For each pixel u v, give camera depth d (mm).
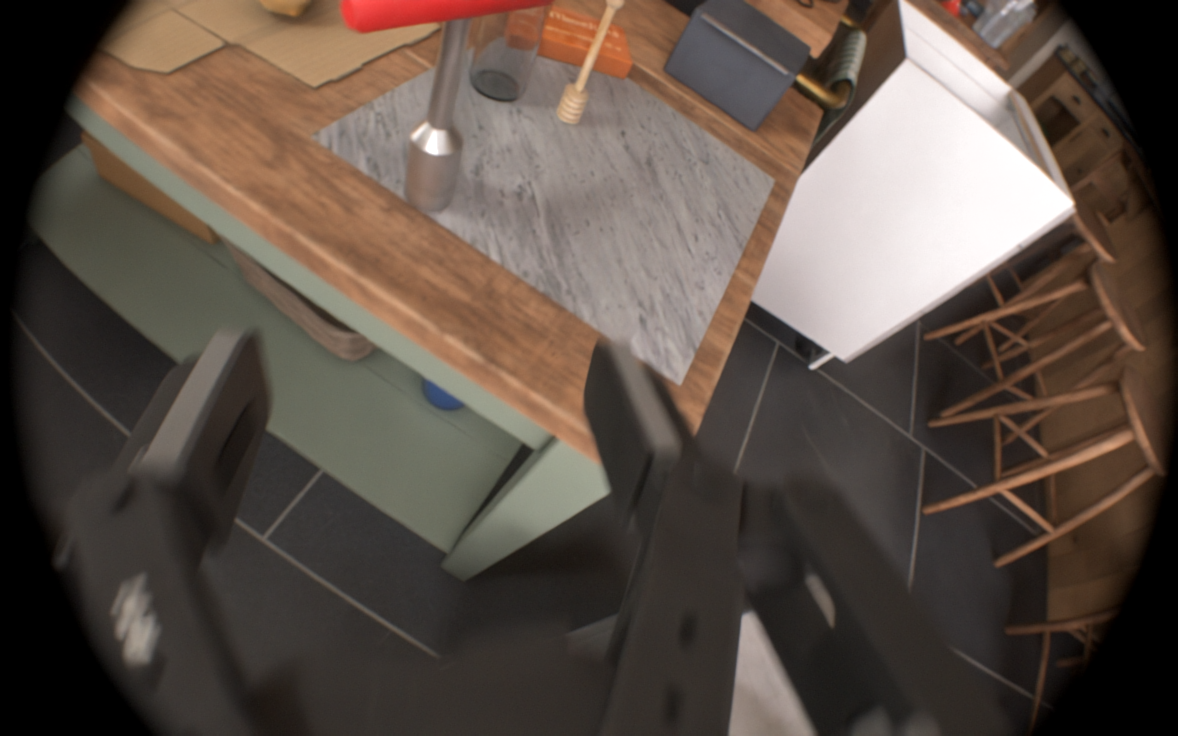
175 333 806
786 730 427
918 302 1259
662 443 89
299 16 365
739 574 64
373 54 372
